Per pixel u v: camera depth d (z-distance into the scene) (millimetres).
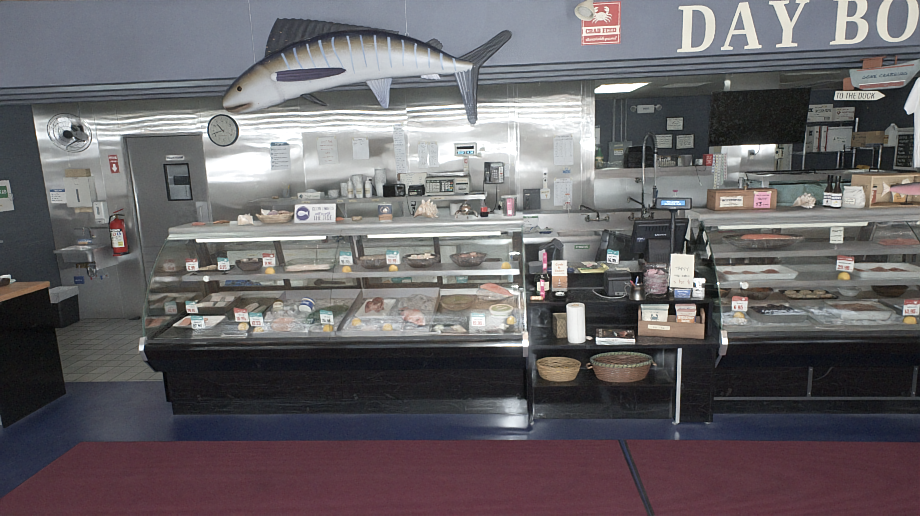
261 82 3967
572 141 6139
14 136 6244
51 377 4552
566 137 6136
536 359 4106
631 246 4236
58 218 6700
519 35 4044
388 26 4093
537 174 6229
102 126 6464
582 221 6229
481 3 4022
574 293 3986
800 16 3899
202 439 3858
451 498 3097
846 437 3590
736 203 4054
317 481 3304
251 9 4137
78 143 6302
